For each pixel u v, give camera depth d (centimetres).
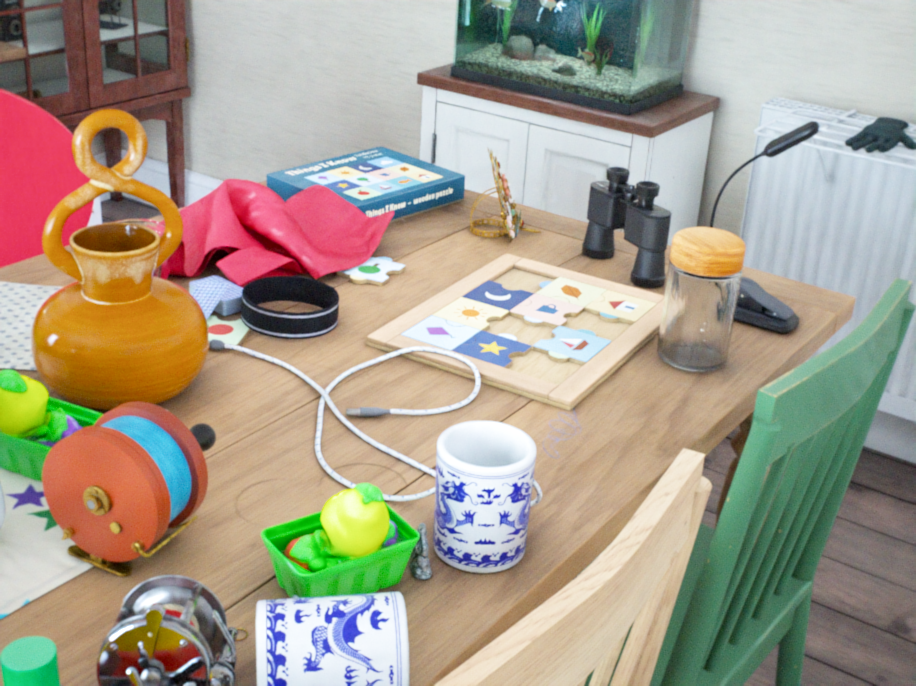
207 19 361.7
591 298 158.8
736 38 271.4
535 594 105.8
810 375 115.7
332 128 347.6
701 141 276.4
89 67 337.6
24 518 109.7
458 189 191.7
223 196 161.5
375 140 340.0
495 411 132.6
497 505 103.3
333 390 134.9
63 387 124.0
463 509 103.8
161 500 99.5
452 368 140.1
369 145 341.8
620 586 87.8
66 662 93.4
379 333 145.7
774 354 149.5
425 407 132.6
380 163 194.7
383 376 138.5
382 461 122.1
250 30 353.3
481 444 109.5
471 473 102.0
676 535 99.4
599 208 170.7
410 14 319.5
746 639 146.8
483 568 106.0
